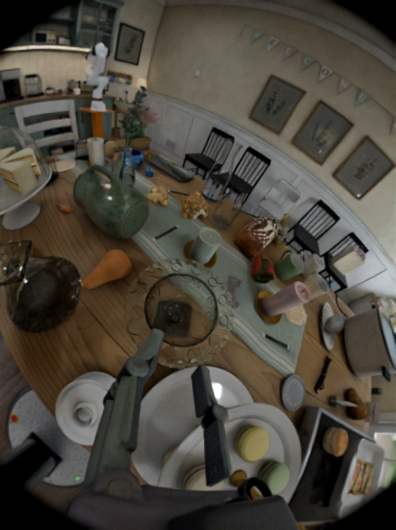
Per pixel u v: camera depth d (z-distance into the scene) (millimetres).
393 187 934
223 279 434
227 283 425
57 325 218
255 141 1584
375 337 351
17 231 262
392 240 1177
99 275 272
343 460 147
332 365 394
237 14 594
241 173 1960
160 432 183
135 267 355
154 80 1612
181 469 83
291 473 89
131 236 372
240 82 1204
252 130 1527
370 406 298
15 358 149
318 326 473
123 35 814
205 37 927
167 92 1680
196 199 492
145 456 147
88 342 229
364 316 451
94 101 1045
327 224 1591
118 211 279
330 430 196
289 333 409
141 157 583
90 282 267
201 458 95
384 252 1285
